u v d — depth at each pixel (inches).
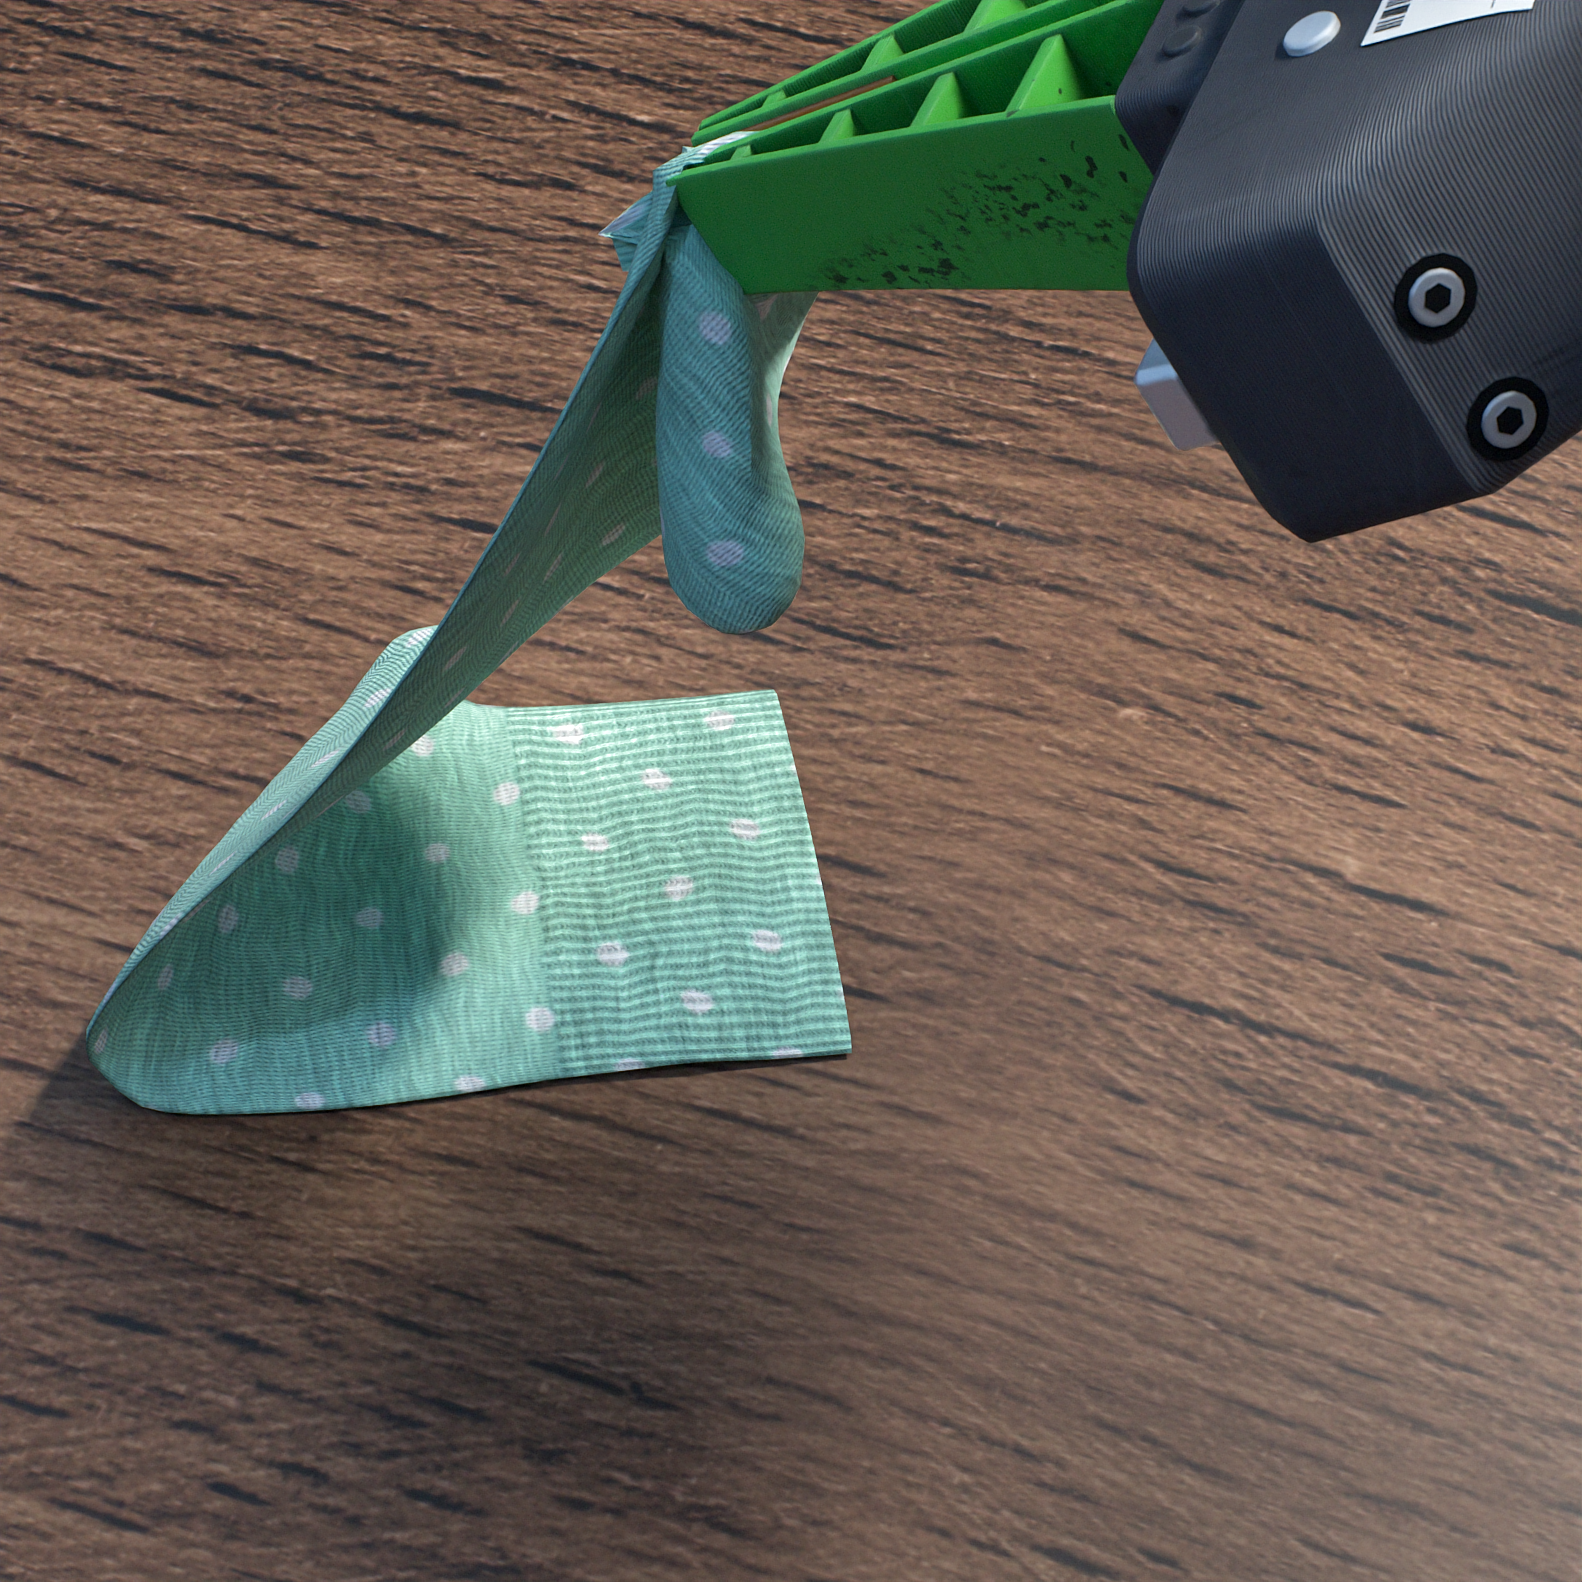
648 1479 22.49
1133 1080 24.38
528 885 25.05
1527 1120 24.31
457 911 24.89
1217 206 16.89
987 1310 23.29
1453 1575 22.29
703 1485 22.48
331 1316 23.09
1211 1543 22.36
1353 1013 24.77
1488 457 17.18
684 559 21.61
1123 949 25.03
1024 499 27.49
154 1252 23.32
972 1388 22.95
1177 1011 24.73
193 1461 22.45
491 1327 23.08
